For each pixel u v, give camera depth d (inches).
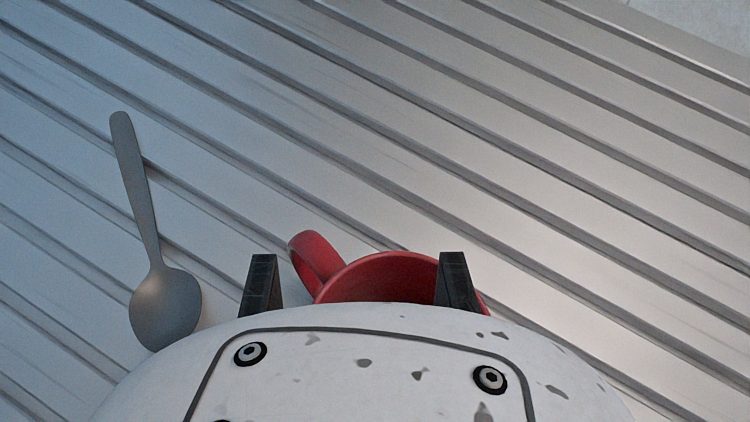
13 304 12.52
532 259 13.10
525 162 14.27
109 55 15.14
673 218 13.75
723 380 12.53
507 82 15.38
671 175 14.34
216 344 2.27
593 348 12.23
